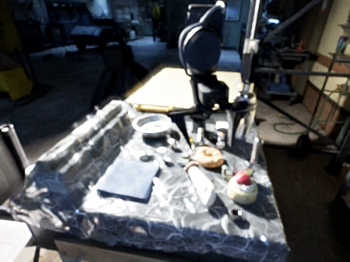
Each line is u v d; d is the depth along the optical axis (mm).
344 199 1668
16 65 3525
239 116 427
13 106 3393
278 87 3886
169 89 1320
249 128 756
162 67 6017
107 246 583
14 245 724
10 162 606
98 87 2641
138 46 9591
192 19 389
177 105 1097
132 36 11161
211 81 372
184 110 441
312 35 3345
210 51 343
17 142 601
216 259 542
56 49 8397
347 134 1923
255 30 1631
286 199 1814
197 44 342
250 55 1724
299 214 1679
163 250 562
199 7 390
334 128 2708
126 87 2589
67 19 9870
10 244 727
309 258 1377
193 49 344
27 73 3592
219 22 387
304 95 3756
